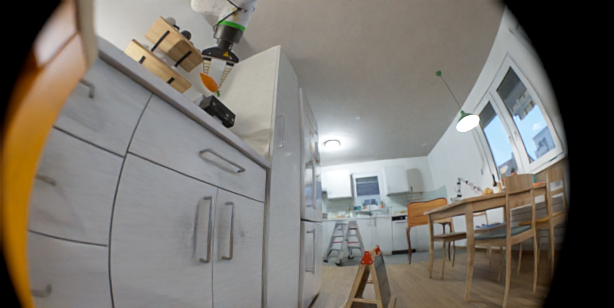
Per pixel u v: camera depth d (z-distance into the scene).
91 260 0.131
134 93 0.216
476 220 1.479
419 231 2.689
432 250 1.187
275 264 0.667
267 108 0.842
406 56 1.190
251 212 0.586
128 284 0.182
